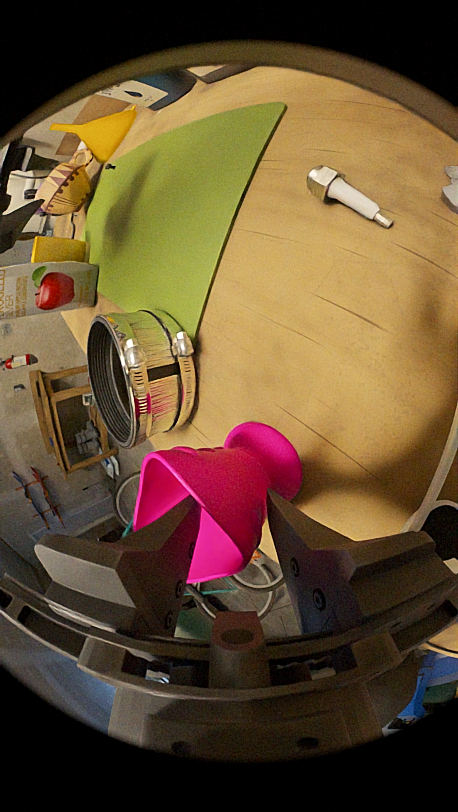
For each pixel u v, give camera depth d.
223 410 0.188
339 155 0.080
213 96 0.091
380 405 0.117
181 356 0.175
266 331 0.148
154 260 0.191
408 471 0.113
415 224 0.076
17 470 2.004
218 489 0.104
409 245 0.083
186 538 0.084
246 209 0.129
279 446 0.155
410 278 0.089
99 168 0.255
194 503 0.097
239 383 0.171
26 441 2.026
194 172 0.137
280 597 1.678
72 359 2.174
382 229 0.088
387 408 0.114
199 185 0.138
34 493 2.377
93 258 0.285
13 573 1.610
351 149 0.073
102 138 0.170
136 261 0.209
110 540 3.982
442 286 0.079
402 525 0.119
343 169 0.084
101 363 0.222
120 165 0.200
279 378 0.151
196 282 0.167
